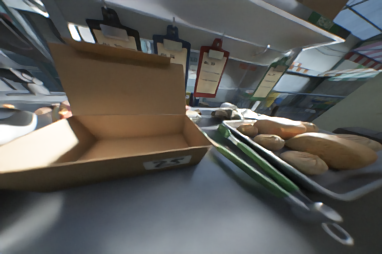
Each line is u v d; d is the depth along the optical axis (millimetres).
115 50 140
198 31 251
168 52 254
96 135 183
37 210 88
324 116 1225
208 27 296
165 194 111
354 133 792
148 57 157
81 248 71
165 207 99
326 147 169
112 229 82
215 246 78
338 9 258
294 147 208
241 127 264
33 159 97
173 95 194
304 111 5584
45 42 2599
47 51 2676
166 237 80
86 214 89
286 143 223
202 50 268
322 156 175
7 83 898
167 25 230
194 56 3591
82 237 76
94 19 191
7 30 137
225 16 243
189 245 78
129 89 168
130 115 177
